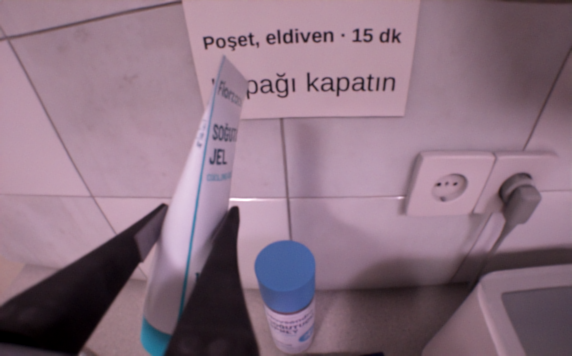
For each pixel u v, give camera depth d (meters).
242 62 0.218
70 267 0.094
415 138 0.259
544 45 0.192
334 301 0.422
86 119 0.262
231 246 0.117
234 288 0.091
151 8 0.198
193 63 0.225
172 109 0.253
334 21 0.195
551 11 0.176
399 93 0.227
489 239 0.349
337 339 0.375
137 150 0.284
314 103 0.238
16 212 0.374
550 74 0.206
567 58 0.197
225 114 0.134
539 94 0.218
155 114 0.257
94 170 0.306
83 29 0.205
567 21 0.179
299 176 0.295
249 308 0.421
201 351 0.066
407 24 0.192
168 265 0.135
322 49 0.209
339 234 0.350
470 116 0.240
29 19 0.198
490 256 0.314
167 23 0.204
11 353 0.054
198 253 0.136
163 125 0.264
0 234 0.422
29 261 0.476
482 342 0.201
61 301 0.078
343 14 0.191
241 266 0.406
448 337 0.262
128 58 0.222
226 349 0.067
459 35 0.197
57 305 0.076
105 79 0.235
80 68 0.227
